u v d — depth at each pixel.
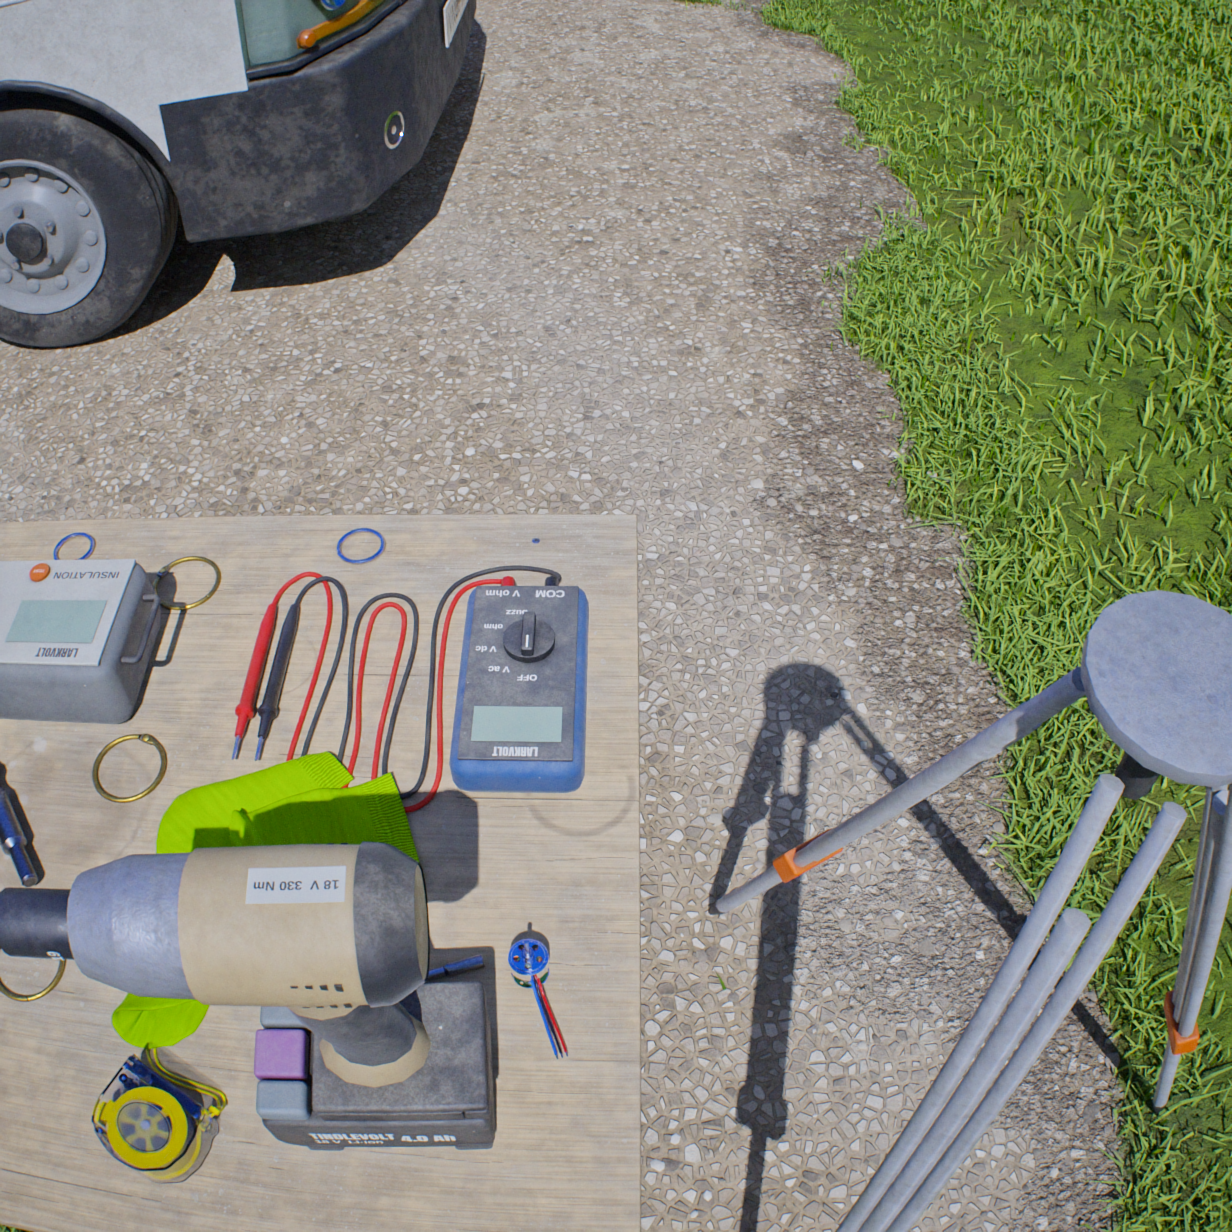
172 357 2.463
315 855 0.449
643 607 1.945
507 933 0.689
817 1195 1.289
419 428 2.266
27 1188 0.557
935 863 1.611
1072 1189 1.265
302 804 0.739
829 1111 1.366
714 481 2.155
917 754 1.740
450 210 2.879
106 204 2.195
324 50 2.086
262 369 2.416
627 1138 0.601
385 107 2.288
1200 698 0.601
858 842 1.638
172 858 0.448
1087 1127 1.323
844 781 1.710
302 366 2.418
